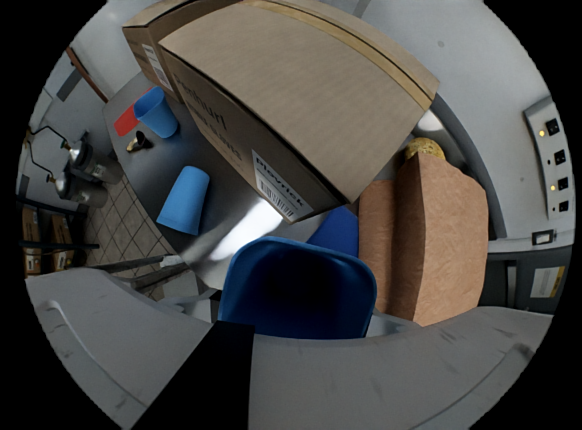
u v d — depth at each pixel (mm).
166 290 744
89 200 692
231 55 85
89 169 581
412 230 180
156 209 254
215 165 286
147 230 984
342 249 302
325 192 97
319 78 89
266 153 118
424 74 124
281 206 222
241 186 289
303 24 95
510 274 308
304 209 153
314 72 89
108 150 820
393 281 208
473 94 178
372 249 265
